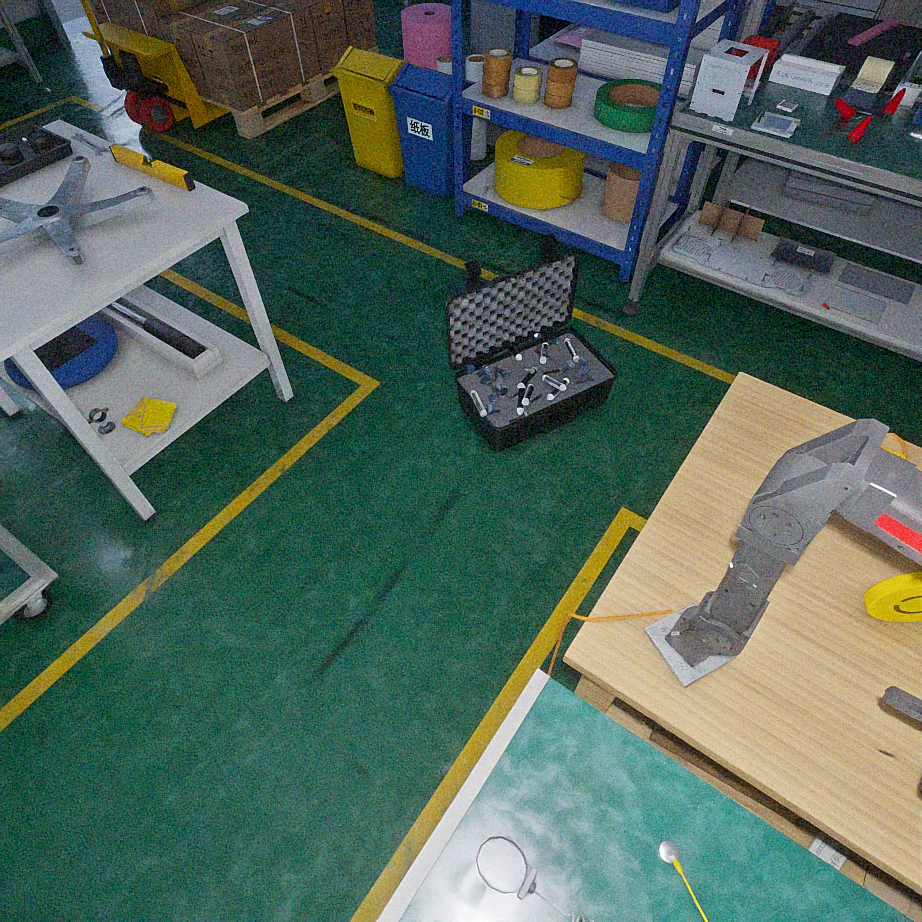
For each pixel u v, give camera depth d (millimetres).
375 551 1839
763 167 2683
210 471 2017
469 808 730
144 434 1789
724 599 721
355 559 1823
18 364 1366
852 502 518
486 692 1593
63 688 1600
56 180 1693
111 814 1428
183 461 2041
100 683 1607
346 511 1924
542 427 2027
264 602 1742
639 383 2254
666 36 1920
